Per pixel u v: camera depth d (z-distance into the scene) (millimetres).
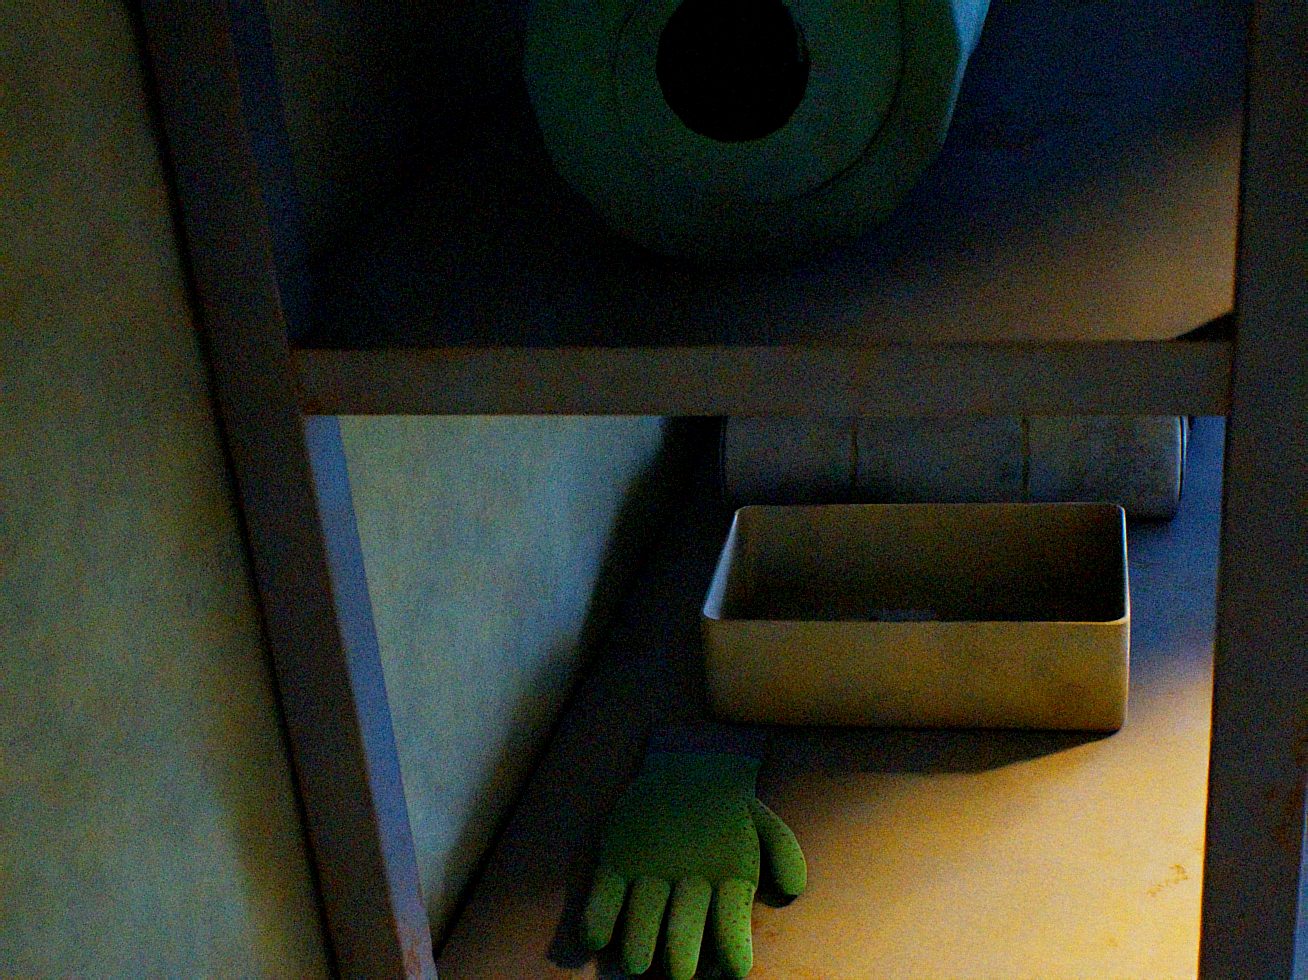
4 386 643
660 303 757
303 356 758
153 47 711
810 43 724
